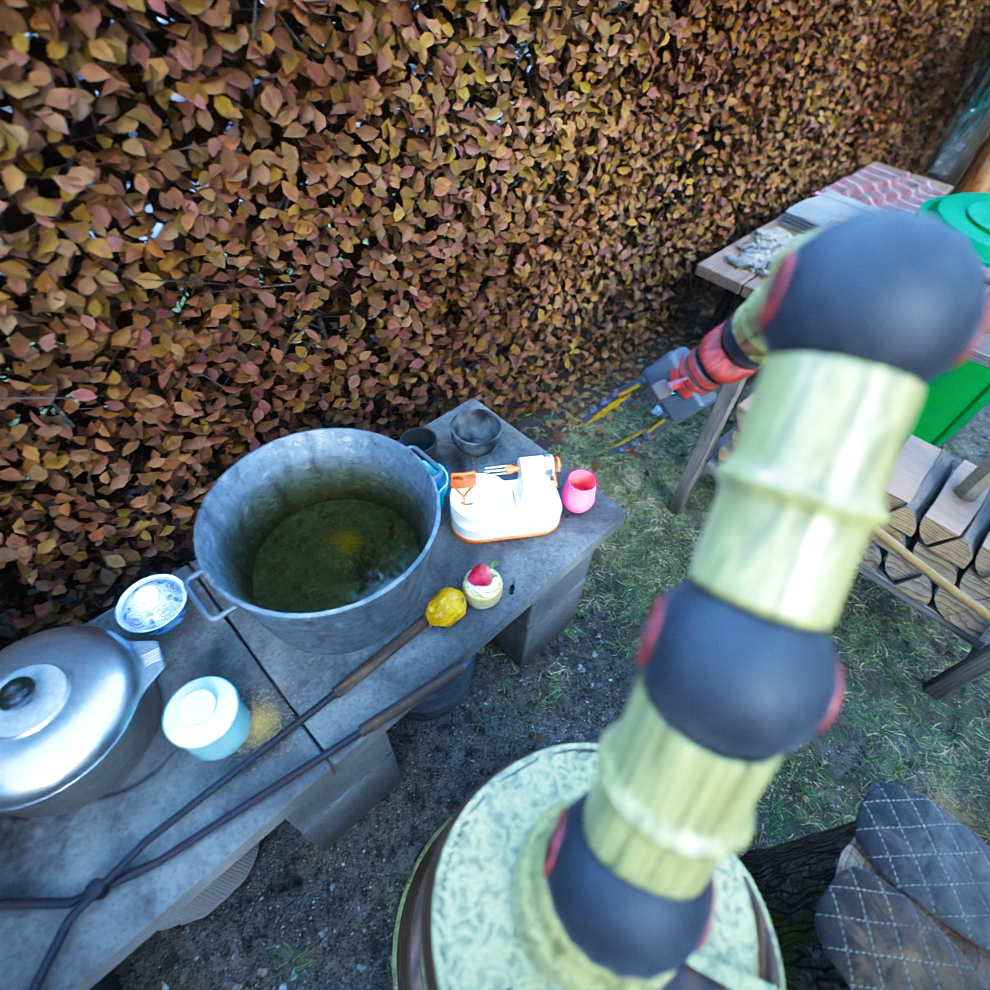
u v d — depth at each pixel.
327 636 0.899
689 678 0.322
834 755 1.417
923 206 1.863
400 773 1.301
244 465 0.993
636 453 2.066
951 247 0.283
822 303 0.301
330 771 0.887
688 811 0.352
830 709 0.323
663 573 1.742
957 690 1.539
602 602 1.669
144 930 0.751
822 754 1.412
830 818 1.326
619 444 0.926
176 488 1.260
